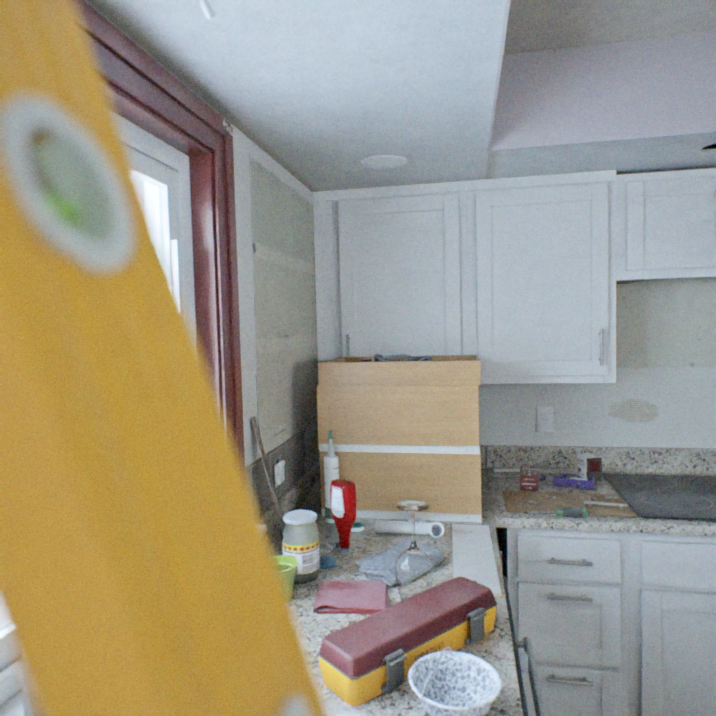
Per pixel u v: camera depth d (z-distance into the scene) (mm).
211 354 1400
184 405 153
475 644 1144
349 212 2247
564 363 2125
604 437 2424
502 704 963
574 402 2438
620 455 2396
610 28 1627
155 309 156
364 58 1151
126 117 1116
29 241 114
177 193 1341
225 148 1423
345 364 1892
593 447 2416
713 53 1658
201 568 140
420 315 2225
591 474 2254
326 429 1921
